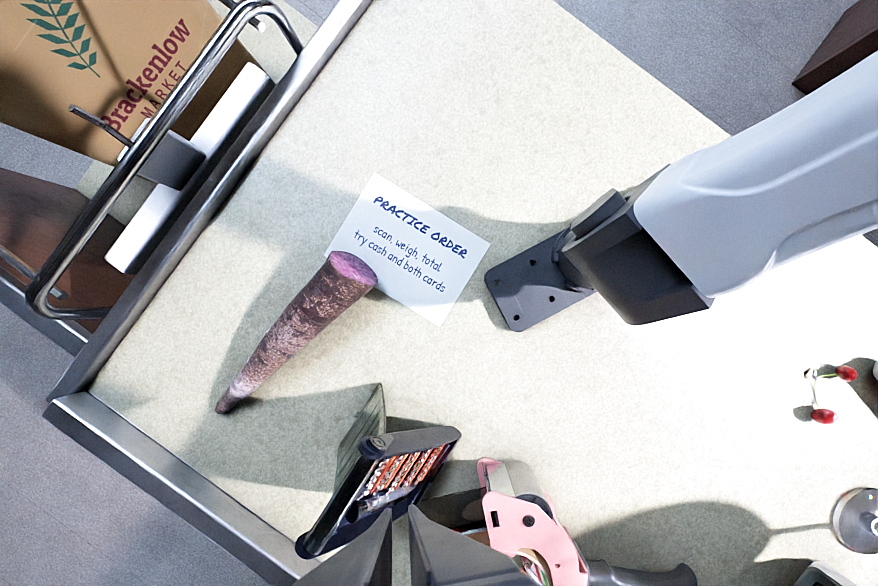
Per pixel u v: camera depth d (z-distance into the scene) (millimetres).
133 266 333
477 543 89
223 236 316
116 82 452
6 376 1172
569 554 258
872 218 106
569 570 258
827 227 115
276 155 315
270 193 316
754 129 138
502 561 77
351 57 315
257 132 303
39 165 1166
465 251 317
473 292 318
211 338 316
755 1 1177
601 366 319
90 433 290
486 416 319
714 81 1179
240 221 316
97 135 472
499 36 316
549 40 316
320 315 276
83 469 1176
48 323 362
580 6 1173
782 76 1180
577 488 320
